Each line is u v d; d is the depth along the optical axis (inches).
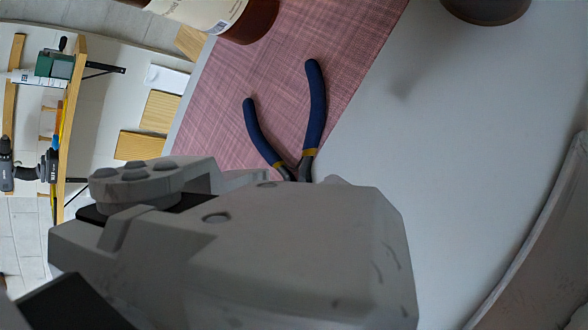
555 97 3.70
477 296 4.57
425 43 5.41
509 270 4.00
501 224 4.41
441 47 5.19
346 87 6.59
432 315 5.12
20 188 31.98
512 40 4.19
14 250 37.19
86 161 39.26
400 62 5.79
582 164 3.01
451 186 5.09
